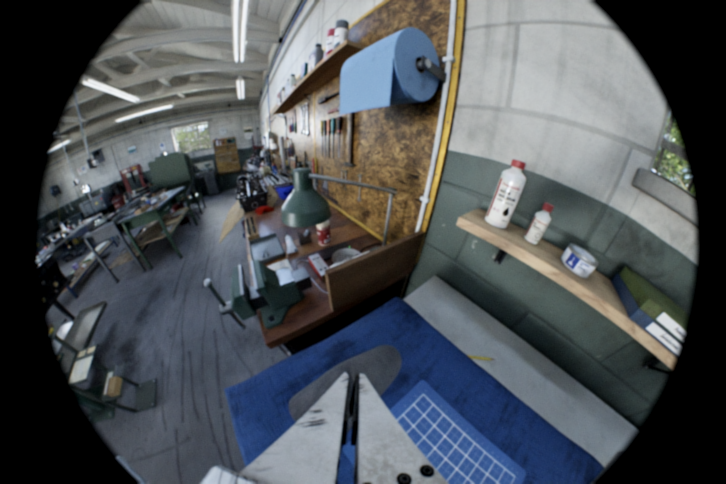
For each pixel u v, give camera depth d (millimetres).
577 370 218
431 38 286
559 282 186
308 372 235
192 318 1050
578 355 223
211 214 2926
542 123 217
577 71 104
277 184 1542
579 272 171
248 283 1538
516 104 243
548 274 201
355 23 426
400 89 300
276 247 715
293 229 869
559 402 181
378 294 629
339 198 1058
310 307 478
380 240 873
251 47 1574
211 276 1520
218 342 958
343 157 874
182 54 1223
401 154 563
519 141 276
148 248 1697
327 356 264
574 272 179
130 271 1209
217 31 767
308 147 1247
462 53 265
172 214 1982
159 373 566
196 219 2698
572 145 184
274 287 393
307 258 674
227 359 873
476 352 351
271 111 2223
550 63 137
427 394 214
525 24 120
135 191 1437
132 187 2345
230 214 1219
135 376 436
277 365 243
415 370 254
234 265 1731
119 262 1009
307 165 1342
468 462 111
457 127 387
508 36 164
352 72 335
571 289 168
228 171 4291
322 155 1050
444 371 248
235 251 1957
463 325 426
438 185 498
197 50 1275
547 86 170
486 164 365
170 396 489
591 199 183
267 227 870
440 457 126
